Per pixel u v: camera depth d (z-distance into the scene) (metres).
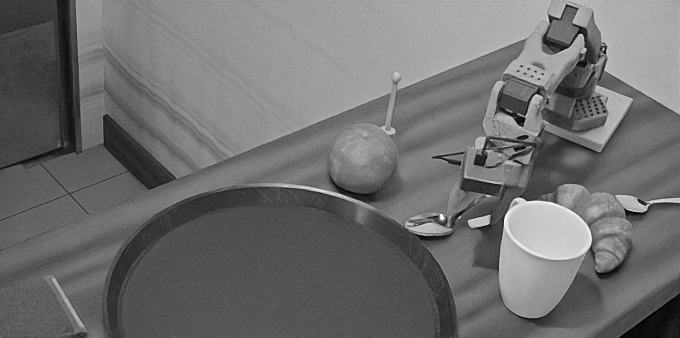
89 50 2.796
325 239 1.166
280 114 2.275
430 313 1.093
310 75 2.144
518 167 1.142
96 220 1.154
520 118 1.137
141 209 1.177
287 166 1.273
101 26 2.781
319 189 1.208
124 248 1.093
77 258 1.102
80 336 1.017
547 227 1.119
